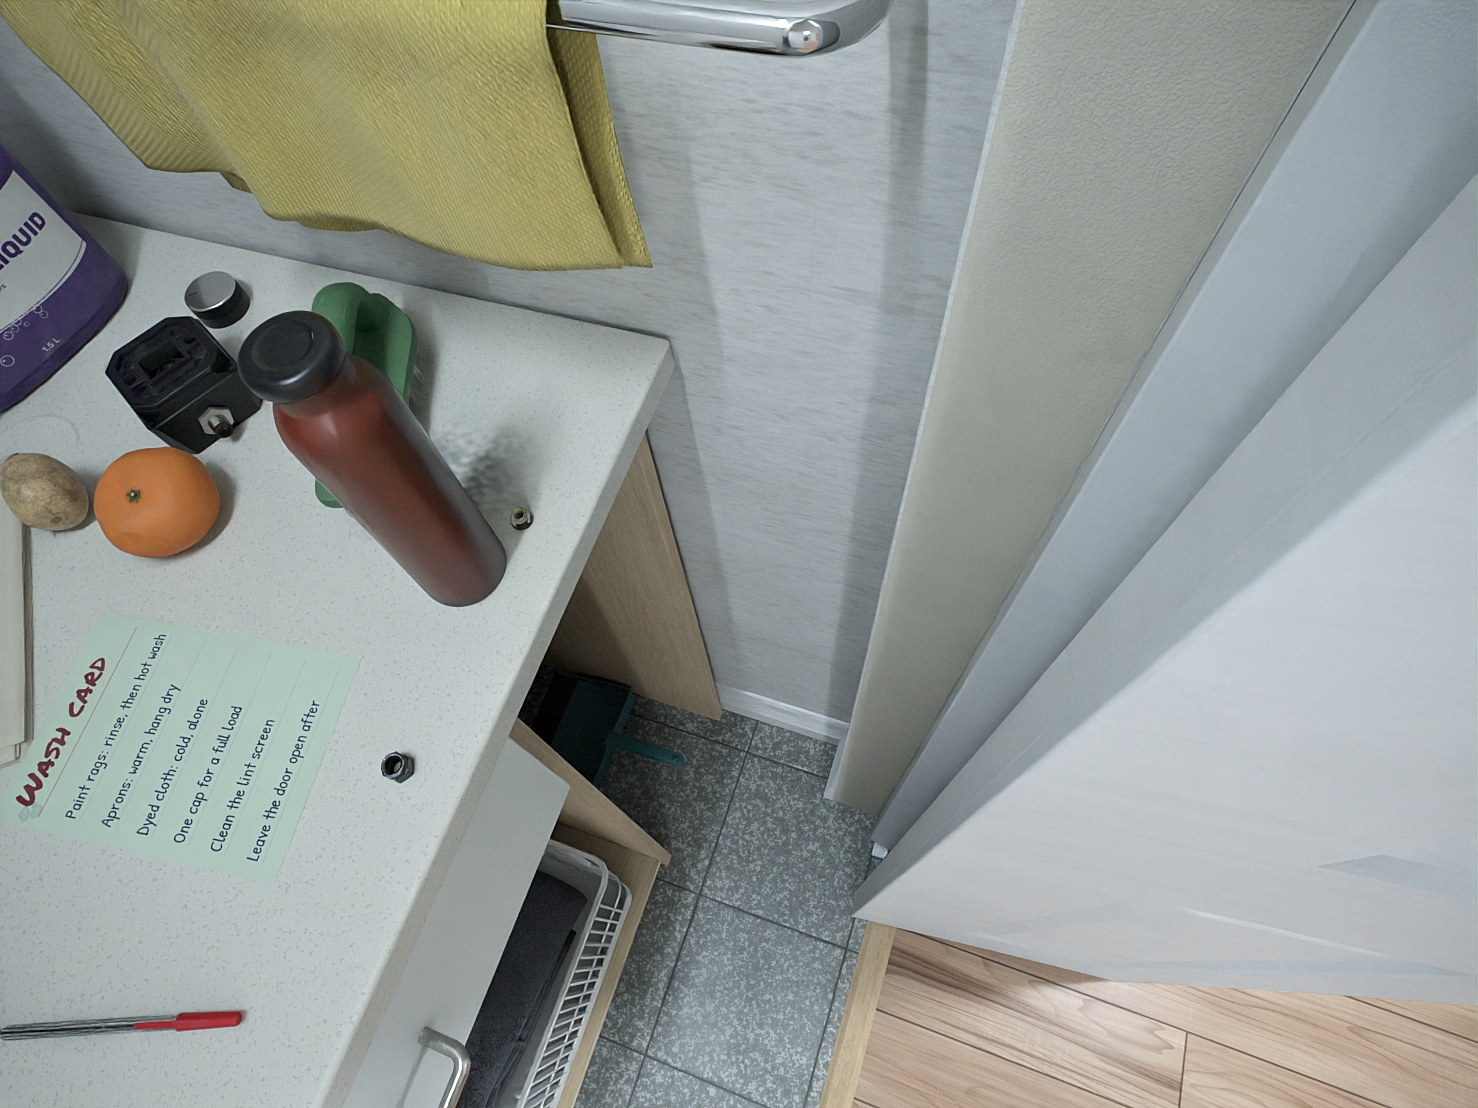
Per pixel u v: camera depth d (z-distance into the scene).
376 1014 0.415
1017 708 0.334
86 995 0.415
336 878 0.428
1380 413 0.121
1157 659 0.192
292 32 0.328
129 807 0.452
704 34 0.276
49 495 0.505
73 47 0.375
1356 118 0.180
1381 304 0.126
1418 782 0.218
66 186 0.657
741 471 0.694
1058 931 0.764
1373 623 0.153
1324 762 0.221
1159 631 0.193
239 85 0.362
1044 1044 1.132
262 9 0.321
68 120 0.579
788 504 0.717
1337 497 0.128
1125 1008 1.141
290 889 0.427
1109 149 0.247
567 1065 1.060
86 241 0.589
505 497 0.516
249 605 0.501
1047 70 0.233
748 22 0.270
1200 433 0.276
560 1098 1.083
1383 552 0.133
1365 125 0.180
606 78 0.401
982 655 0.506
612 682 1.382
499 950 0.597
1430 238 0.117
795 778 1.316
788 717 1.295
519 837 0.575
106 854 0.444
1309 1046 1.104
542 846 0.627
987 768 0.374
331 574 0.505
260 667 0.481
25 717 0.482
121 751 0.467
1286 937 0.497
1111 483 0.318
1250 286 0.223
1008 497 0.423
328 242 0.602
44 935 0.429
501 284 0.577
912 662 0.669
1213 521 0.173
